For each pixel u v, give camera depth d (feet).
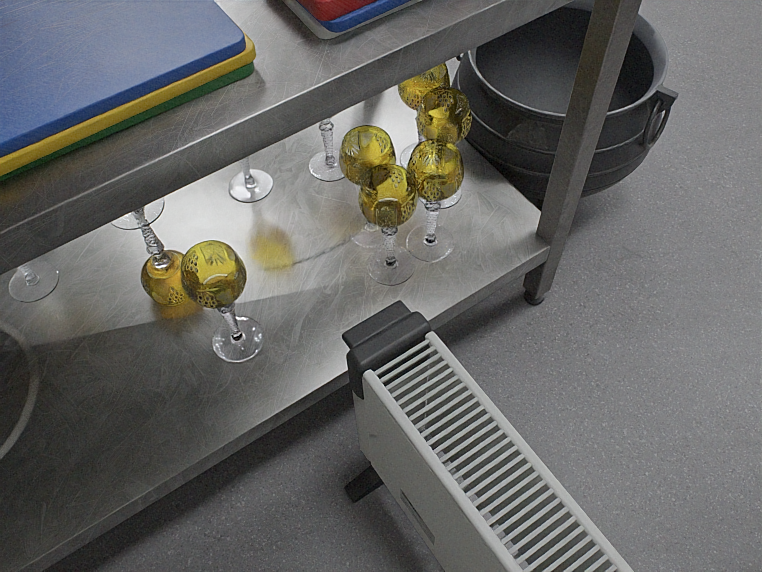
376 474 3.631
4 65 1.873
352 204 3.957
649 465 3.732
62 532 2.990
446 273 3.684
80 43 1.917
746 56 5.518
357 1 2.015
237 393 3.330
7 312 3.608
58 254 3.807
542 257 3.810
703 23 5.753
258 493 3.694
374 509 3.635
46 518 3.024
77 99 1.793
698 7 5.870
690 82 5.366
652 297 4.310
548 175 4.035
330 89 2.014
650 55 4.153
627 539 3.526
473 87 4.092
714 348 4.108
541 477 2.481
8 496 3.081
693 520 3.570
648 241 4.545
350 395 3.992
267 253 3.781
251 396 3.320
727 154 4.949
